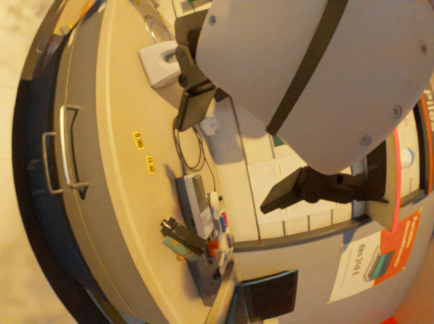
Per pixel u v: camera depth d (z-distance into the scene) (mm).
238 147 498
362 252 387
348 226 361
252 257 548
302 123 56
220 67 67
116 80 169
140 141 204
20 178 412
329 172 60
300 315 489
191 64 93
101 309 527
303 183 86
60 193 237
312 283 470
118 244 192
